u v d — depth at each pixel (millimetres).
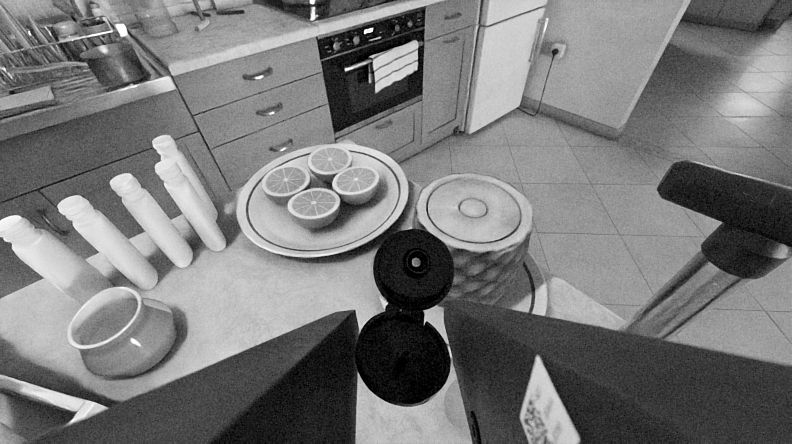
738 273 189
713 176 180
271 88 1247
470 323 71
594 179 1923
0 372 348
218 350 355
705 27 3728
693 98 2567
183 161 428
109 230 356
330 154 532
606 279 1442
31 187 942
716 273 199
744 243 181
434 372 96
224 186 1333
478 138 2282
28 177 926
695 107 2467
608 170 1977
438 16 1598
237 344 359
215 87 1118
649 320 252
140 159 1085
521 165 2046
